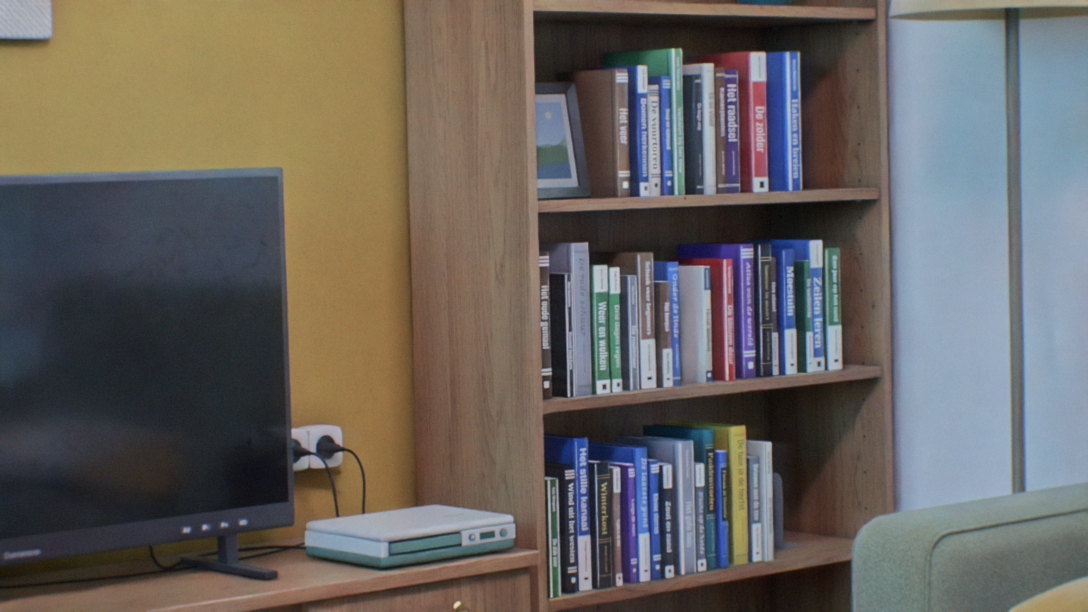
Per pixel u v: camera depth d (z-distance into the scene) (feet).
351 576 11.961
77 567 12.480
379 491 13.662
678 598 14.978
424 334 13.654
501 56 13.045
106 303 11.649
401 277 13.721
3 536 11.341
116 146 12.561
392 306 13.687
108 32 12.515
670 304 13.739
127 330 11.725
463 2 13.253
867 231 14.751
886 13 14.759
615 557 13.499
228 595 11.514
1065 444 13.957
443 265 13.498
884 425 14.734
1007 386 14.239
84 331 11.579
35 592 11.730
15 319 11.352
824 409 15.084
